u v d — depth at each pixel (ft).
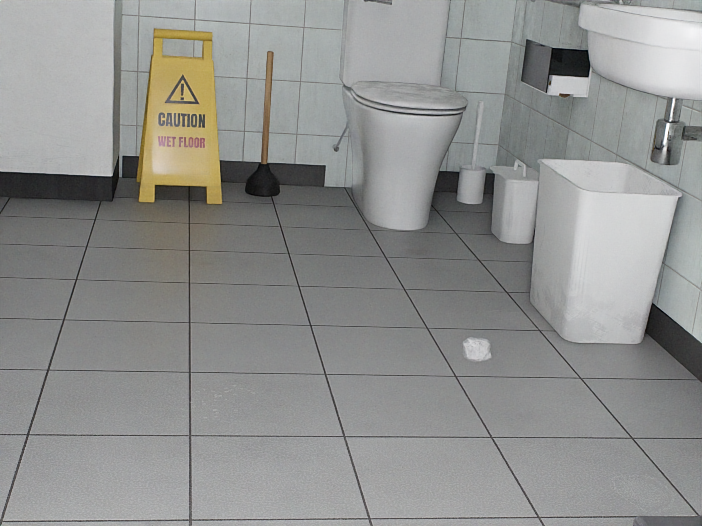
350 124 12.254
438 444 6.719
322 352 8.037
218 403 7.033
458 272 10.284
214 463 6.246
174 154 11.871
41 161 11.339
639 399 7.669
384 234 11.387
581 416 7.304
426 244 11.144
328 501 5.934
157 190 12.427
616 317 8.633
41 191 11.619
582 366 8.194
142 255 9.985
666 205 8.337
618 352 8.549
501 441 6.833
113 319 8.341
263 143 12.530
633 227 8.364
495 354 8.288
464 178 12.994
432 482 6.240
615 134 9.865
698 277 8.208
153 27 12.403
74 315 8.356
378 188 11.545
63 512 5.604
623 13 6.484
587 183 9.439
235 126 12.910
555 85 10.468
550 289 9.006
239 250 10.393
